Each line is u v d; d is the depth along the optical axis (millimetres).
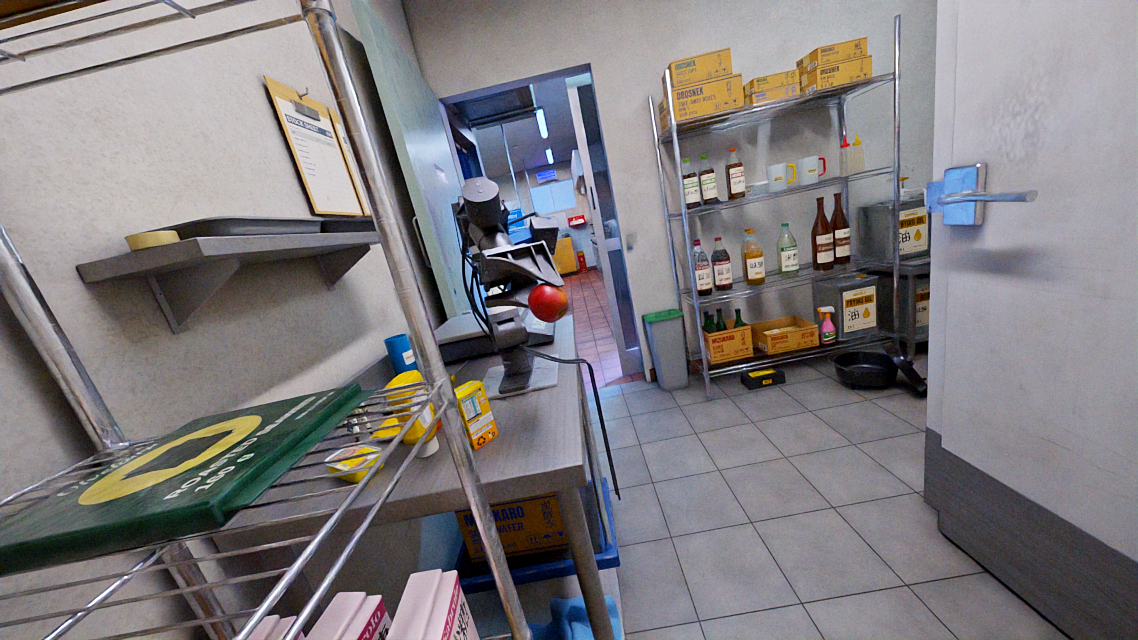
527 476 544
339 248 868
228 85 782
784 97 1835
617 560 1164
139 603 476
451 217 1817
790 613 1054
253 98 843
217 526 246
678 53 2130
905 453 1522
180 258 481
